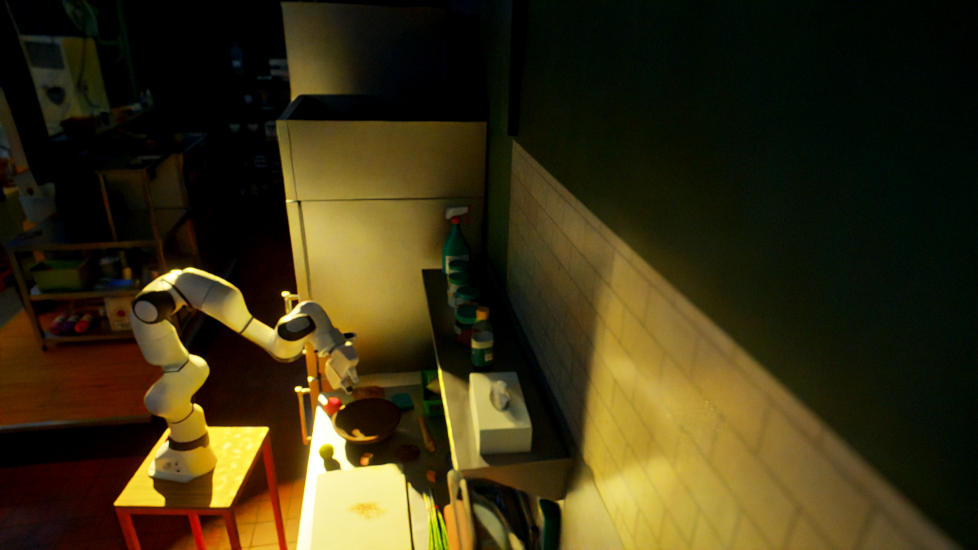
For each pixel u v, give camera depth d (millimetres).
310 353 2477
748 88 646
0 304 4967
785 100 588
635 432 993
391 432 2166
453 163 2246
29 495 3064
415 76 3332
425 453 2154
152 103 6404
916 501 459
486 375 1495
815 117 548
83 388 3492
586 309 1203
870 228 492
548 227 1454
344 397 2451
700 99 742
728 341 707
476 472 1294
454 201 2309
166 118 7042
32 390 3455
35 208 4196
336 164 2170
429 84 3363
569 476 1384
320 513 1870
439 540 1774
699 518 799
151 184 4188
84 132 4841
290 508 3051
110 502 3039
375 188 2232
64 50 6033
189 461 2020
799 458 594
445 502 1945
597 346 1150
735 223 681
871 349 498
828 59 528
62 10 6509
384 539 1786
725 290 707
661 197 856
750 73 641
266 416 3725
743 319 675
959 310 417
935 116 427
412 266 2393
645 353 936
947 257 424
